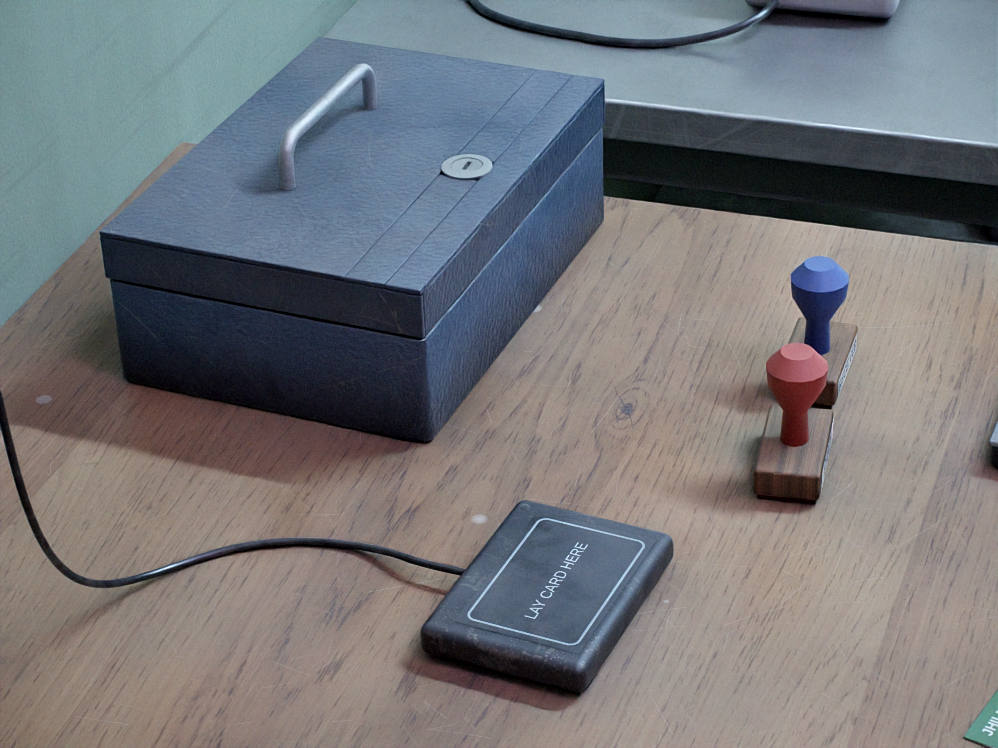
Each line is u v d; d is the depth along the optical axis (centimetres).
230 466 121.5
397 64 139.3
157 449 123.0
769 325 131.1
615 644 107.8
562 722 104.2
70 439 124.1
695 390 125.9
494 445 122.3
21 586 113.7
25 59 136.6
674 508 117.1
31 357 131.0
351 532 116.4
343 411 123.4
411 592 112.2
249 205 125.5
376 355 120.6
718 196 261.5
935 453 120.3
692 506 117.2
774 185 165.4
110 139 147.9
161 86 153.4
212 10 158.9
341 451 122.3
